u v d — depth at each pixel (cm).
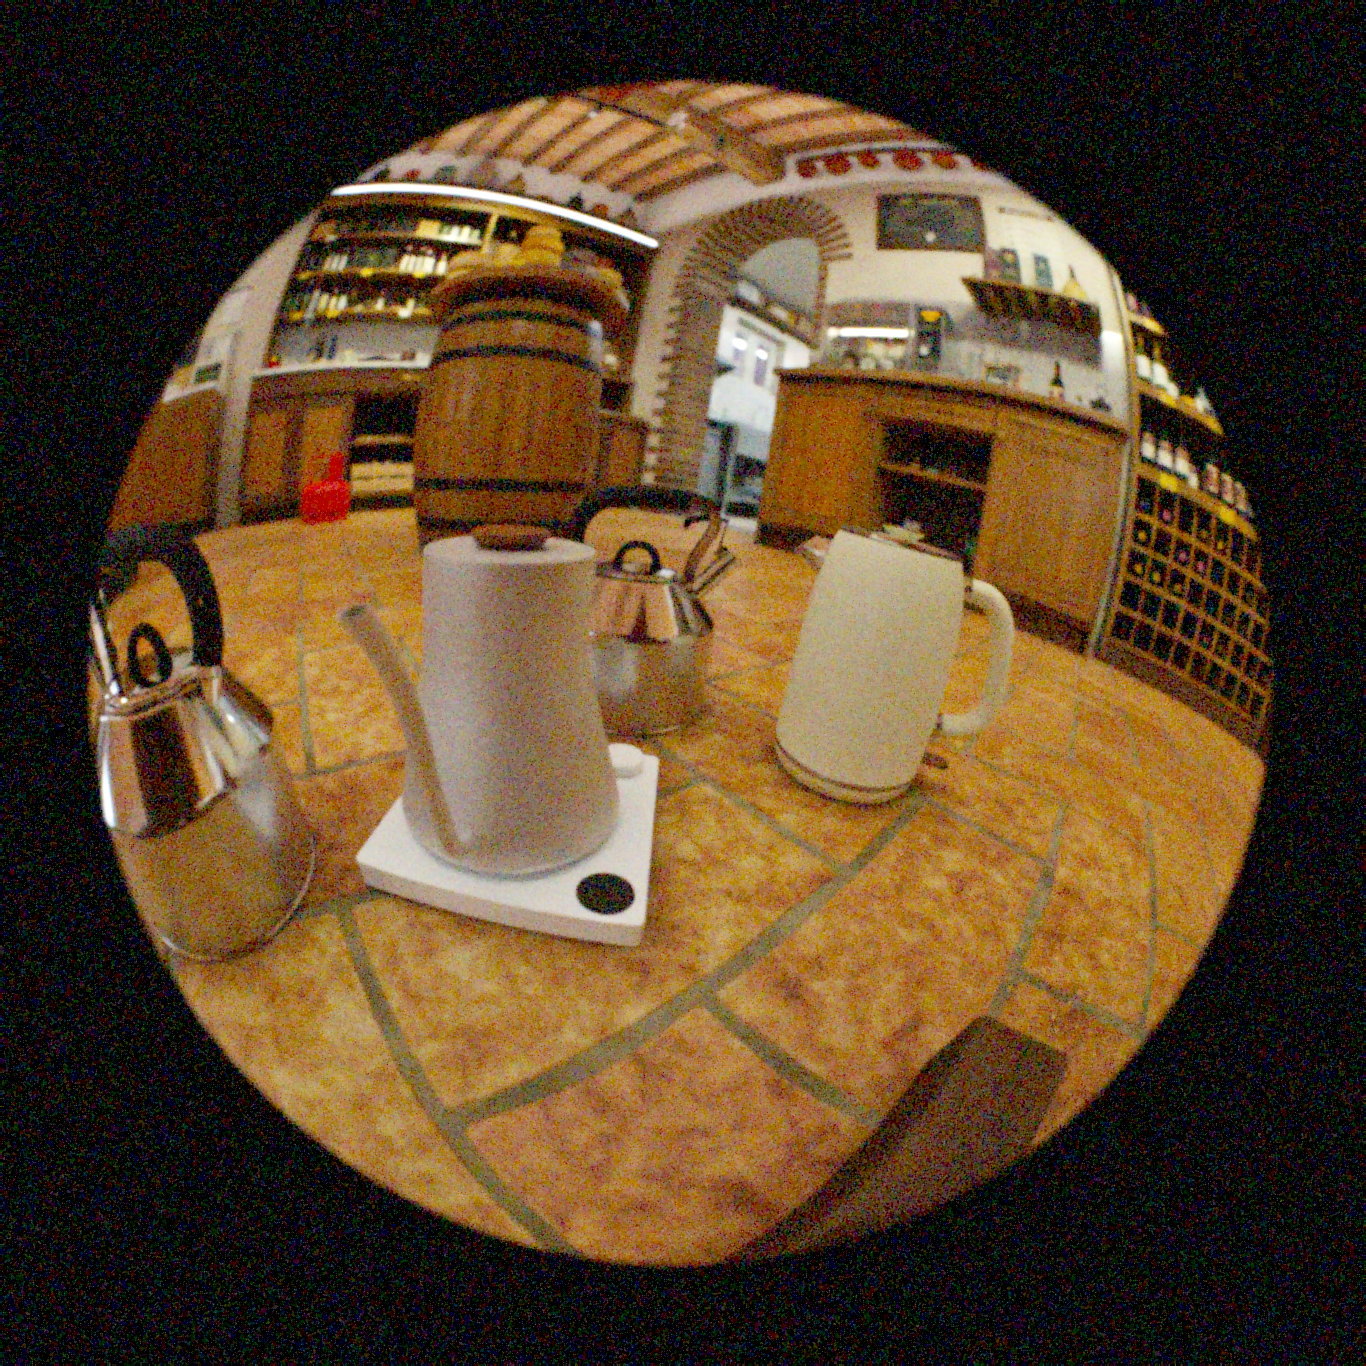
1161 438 92.5
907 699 36.5
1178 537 98.0
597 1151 12.6
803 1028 20.2
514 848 24.6
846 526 38.7
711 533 48.8
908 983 22.8
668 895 29.0
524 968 21.9
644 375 331.9
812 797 41.4
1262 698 68.0
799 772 42.4
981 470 180.5
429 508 108.2
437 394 95.4
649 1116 14.9
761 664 72.0
